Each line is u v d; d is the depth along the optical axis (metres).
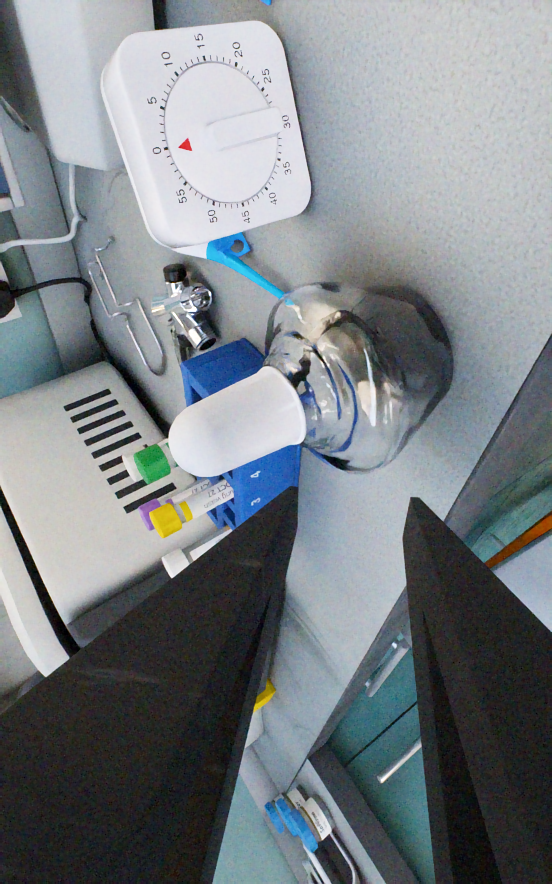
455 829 0.063
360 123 0.204
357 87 0.198
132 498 0.571
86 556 0.525
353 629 0.433
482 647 0.059
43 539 0.533
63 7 0.256
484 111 0.162
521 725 0.050
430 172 0.187
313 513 0.401
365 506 0.329
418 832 0.803
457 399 0.224
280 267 0.294
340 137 0.216
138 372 0.673
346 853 0.862
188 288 0.375
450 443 0.239
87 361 0.811
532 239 0.167
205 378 0.338
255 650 0.076
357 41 0.190
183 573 0.069
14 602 0.492
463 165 0.176
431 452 0.253
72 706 0.051
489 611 0.064
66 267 0.690
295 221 0.265
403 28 0.173
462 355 0.211
